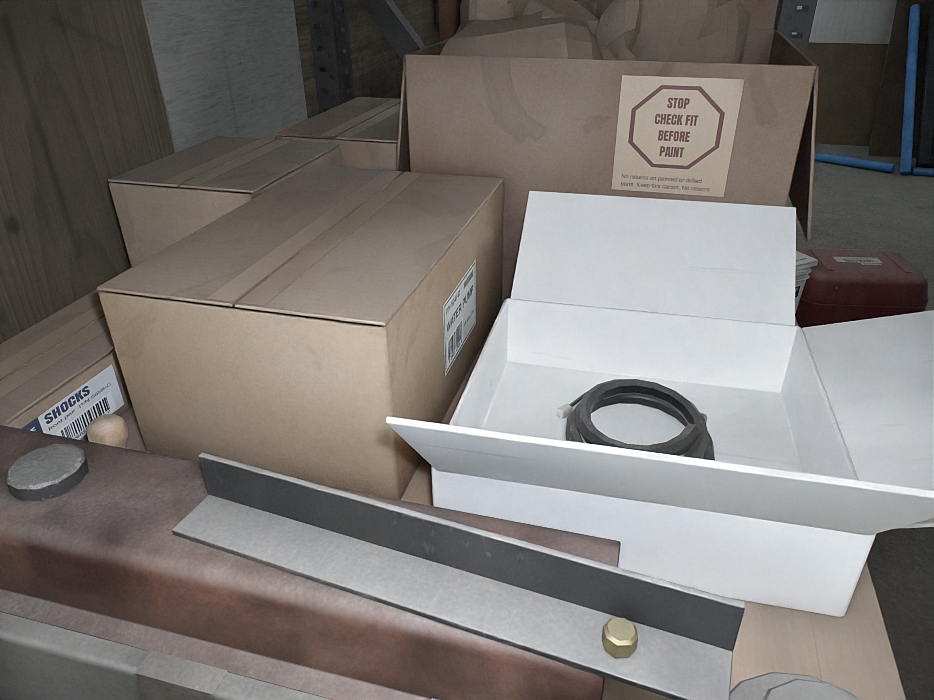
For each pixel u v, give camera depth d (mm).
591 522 509
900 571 1659
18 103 829
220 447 630
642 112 785
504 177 865
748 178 789
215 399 602
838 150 5149
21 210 851
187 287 575
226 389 592
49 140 877
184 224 839
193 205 822
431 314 627
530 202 813
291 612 356
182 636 386
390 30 1282
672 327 738
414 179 844
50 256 901
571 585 336
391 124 1096
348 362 542
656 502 479
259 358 565
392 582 355
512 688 335
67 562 389
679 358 754
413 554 369
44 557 393
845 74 5160
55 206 899
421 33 2093
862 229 3690
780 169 776
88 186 946
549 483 482
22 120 837
